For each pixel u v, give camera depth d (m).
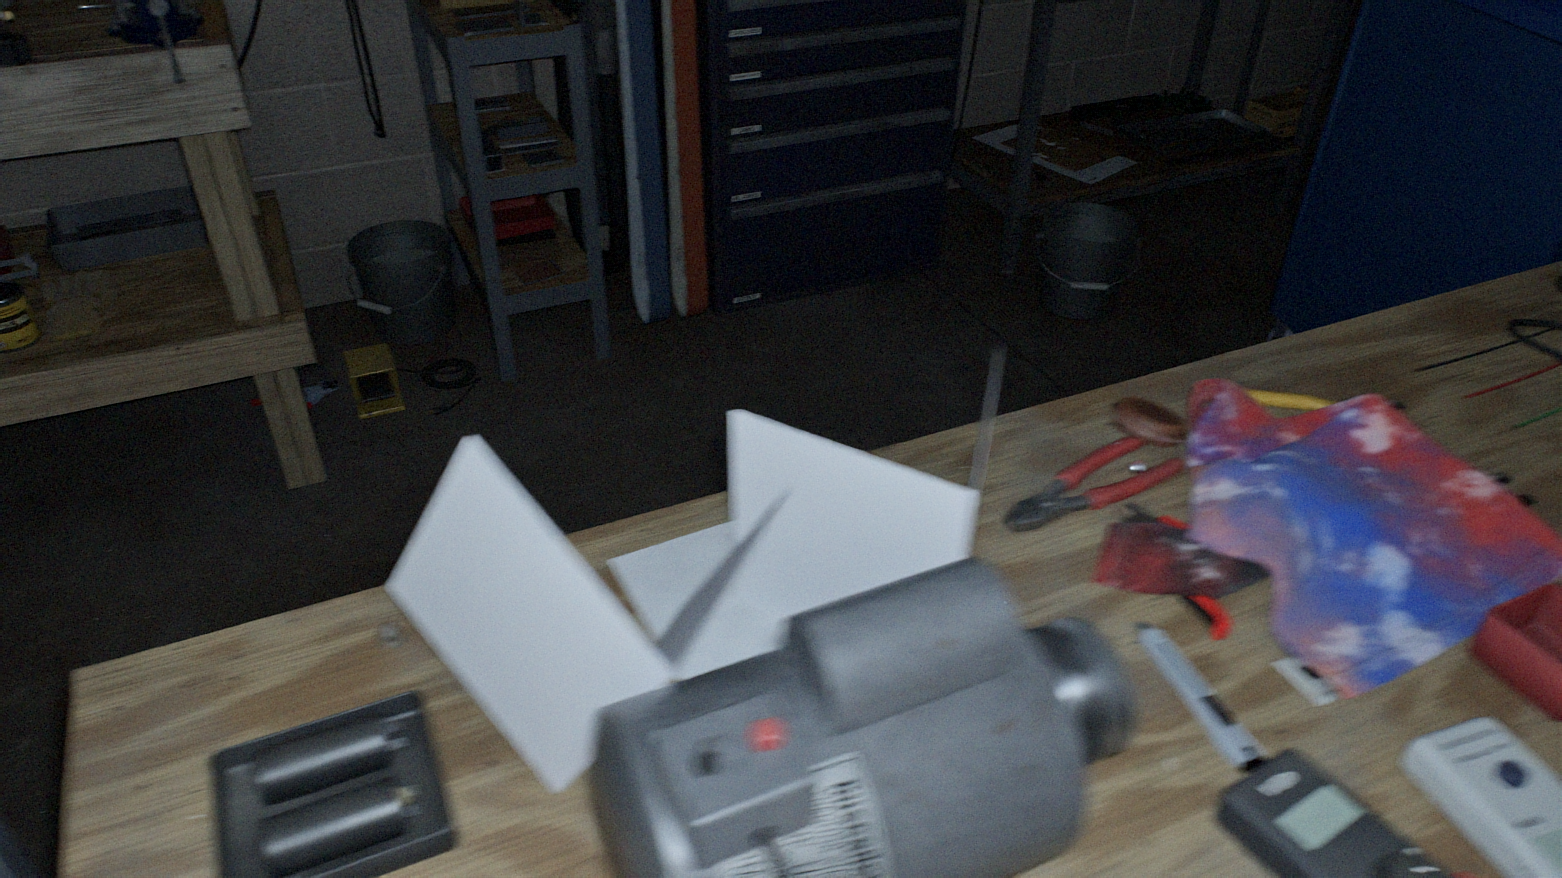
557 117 2.913
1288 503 0.809
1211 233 3.365
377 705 0.678
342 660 0.729
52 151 1.751
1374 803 0.653
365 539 2.172
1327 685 0.726
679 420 2.518
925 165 2.930
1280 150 3.332
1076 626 0.597
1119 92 3.688
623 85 2.259
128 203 2.363
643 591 0.786
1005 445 0.937
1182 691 0.717
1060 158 3.237
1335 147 2.457
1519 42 1.963
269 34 2.522
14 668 1.890
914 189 2.957
